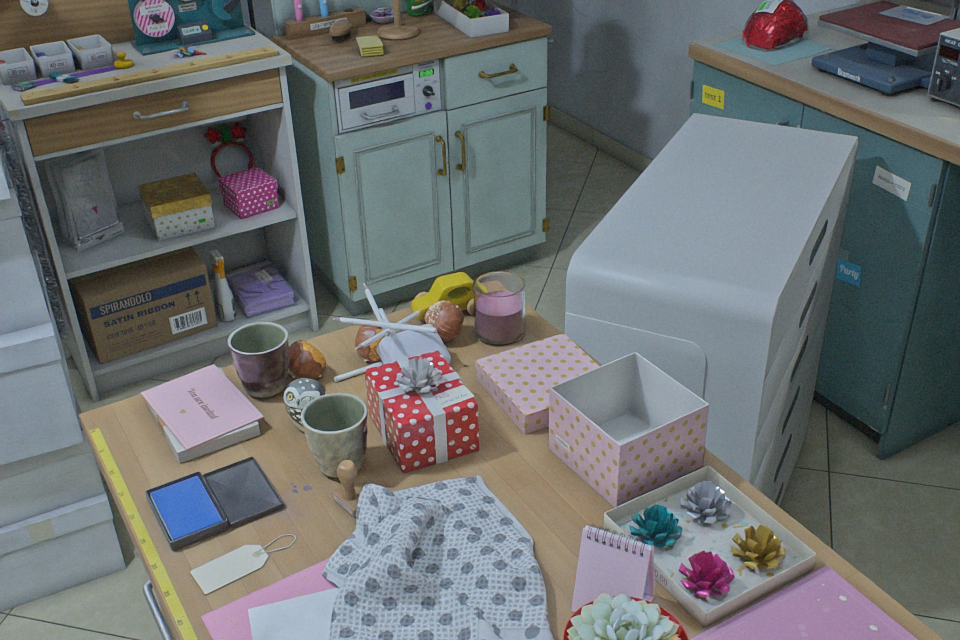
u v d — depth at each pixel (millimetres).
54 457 2263
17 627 2330
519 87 3246
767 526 1257
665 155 2261
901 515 2555
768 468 2169
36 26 2834
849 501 2602
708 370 1855
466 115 3192
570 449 1350
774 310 1749
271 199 3109
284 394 1423
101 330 2988
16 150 2784
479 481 1336
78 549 2385
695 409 1333
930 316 2528
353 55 3004
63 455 2271
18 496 2268
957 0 2600
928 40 2405
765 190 2102
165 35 2940
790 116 2619
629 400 1448
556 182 4216
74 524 2344
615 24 4147
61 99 2589
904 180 2373
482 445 1411
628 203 2069
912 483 2653
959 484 2643
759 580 1191
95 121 2675
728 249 1899
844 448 2774
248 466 1382
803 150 2263
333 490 1320
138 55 2865
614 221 2005
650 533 1235
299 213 3102
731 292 1783
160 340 3107
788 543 1231
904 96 2454
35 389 2127
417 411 1347
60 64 2731
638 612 1004
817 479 2673
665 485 1298
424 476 1361
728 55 2735
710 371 1855
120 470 1387
